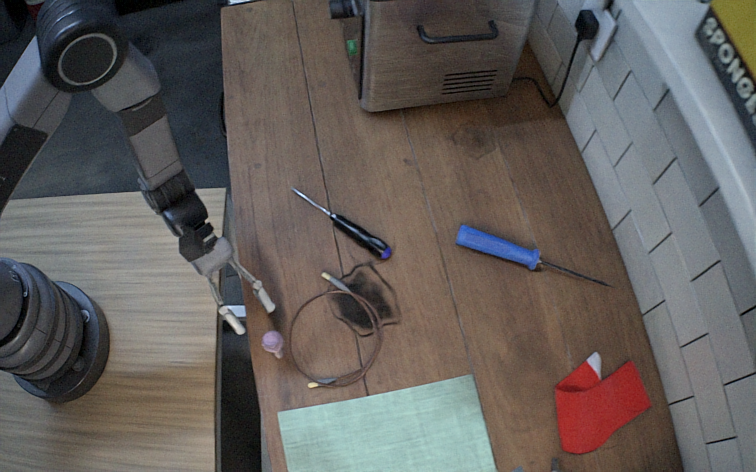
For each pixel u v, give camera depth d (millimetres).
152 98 505
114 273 880
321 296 791
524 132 929
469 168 892
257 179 864
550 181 891
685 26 375
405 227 843
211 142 1948
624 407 737
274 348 684
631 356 774
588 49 807
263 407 721
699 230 625
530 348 774
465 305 797
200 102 2022
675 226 678
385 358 759
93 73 413
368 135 908
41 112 417
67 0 378
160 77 2071
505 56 838
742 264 547
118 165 1893
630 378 751
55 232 904
